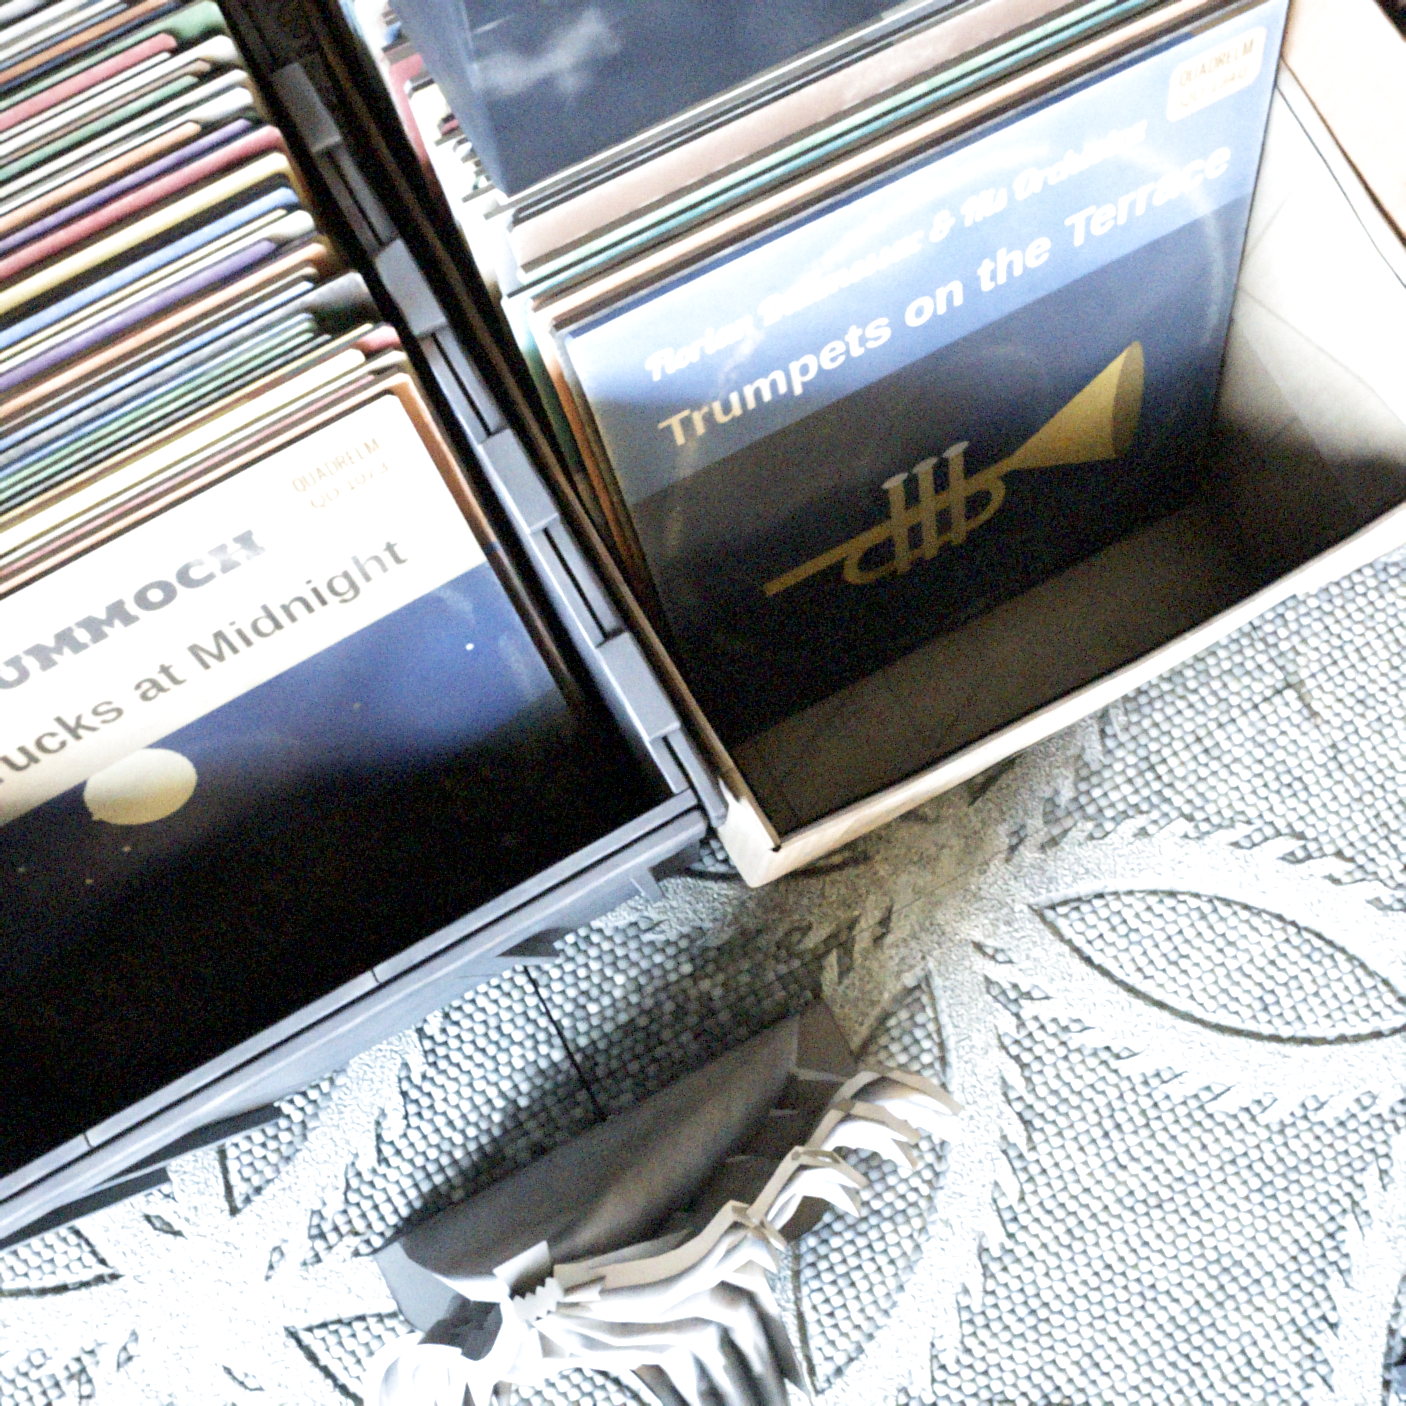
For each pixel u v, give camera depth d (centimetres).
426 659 58.6
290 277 49.4
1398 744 76.2
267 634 53.8
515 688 62.4
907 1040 73.1
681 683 50.5
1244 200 59.6
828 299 52.7
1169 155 55.3
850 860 74.9
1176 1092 72.6
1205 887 74.7
